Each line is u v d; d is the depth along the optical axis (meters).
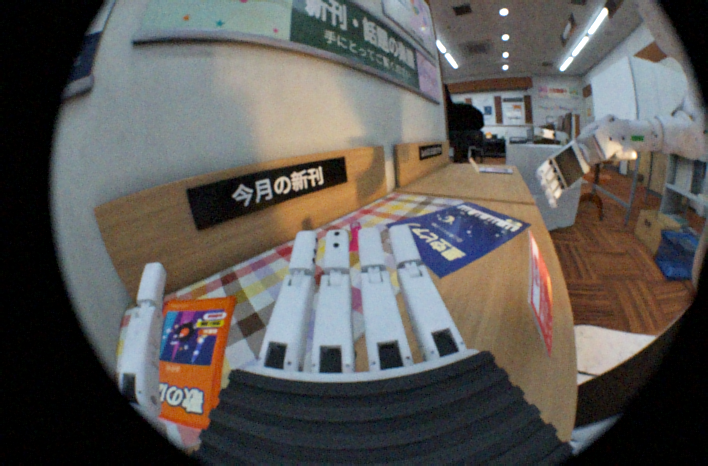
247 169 0.320
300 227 0.436
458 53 4.656
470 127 3.747
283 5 0.313
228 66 0.267
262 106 0.356
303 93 0.442
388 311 0.063
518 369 0.090
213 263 0.256
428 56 1.153
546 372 0.071
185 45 0.169
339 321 0.058
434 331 0.053
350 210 0.584
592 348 0.126
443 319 0.057
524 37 2.982
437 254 0.312
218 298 0.186
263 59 0.330
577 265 0.730
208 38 0.201
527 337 0.121
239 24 0.245
